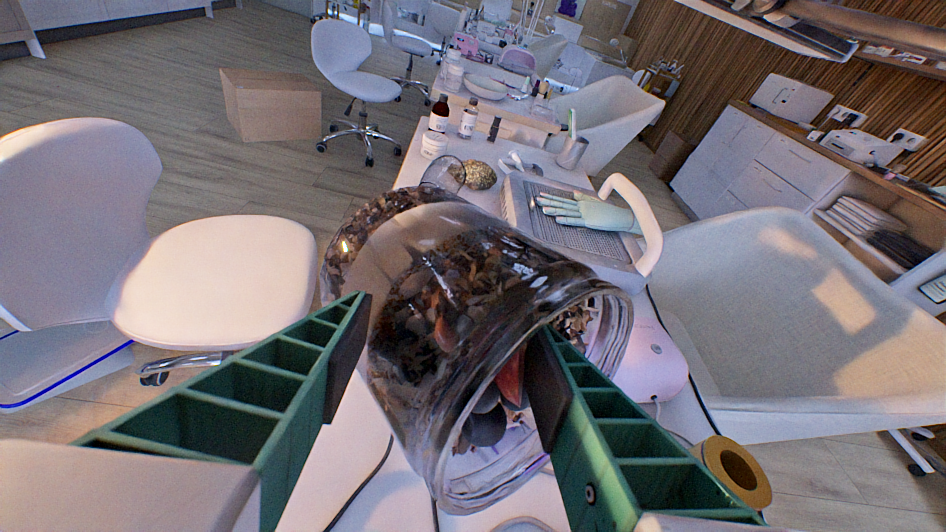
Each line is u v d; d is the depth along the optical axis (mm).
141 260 715
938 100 1942
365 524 288
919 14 2109
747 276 974
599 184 3070
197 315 651
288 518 278
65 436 850
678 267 1051
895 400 570
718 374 942
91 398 920
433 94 1271
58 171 595
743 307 954
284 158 2013
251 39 3397
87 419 885
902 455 1594
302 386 61
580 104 2237
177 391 54
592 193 782
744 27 382
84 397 918
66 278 590
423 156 826
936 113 1938
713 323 1011
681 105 4084
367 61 3923
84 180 641
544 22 5084
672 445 68
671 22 4641
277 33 3776
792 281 875
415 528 295
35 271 525
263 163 1919
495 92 1310
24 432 835
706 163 2903
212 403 54
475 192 764
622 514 54
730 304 988
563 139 1879
